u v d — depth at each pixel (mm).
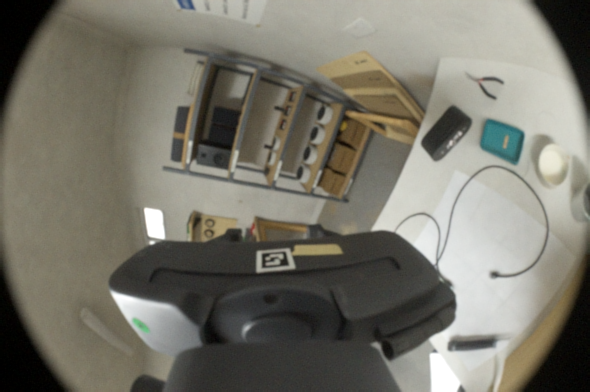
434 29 232
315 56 790
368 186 1558
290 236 2312
